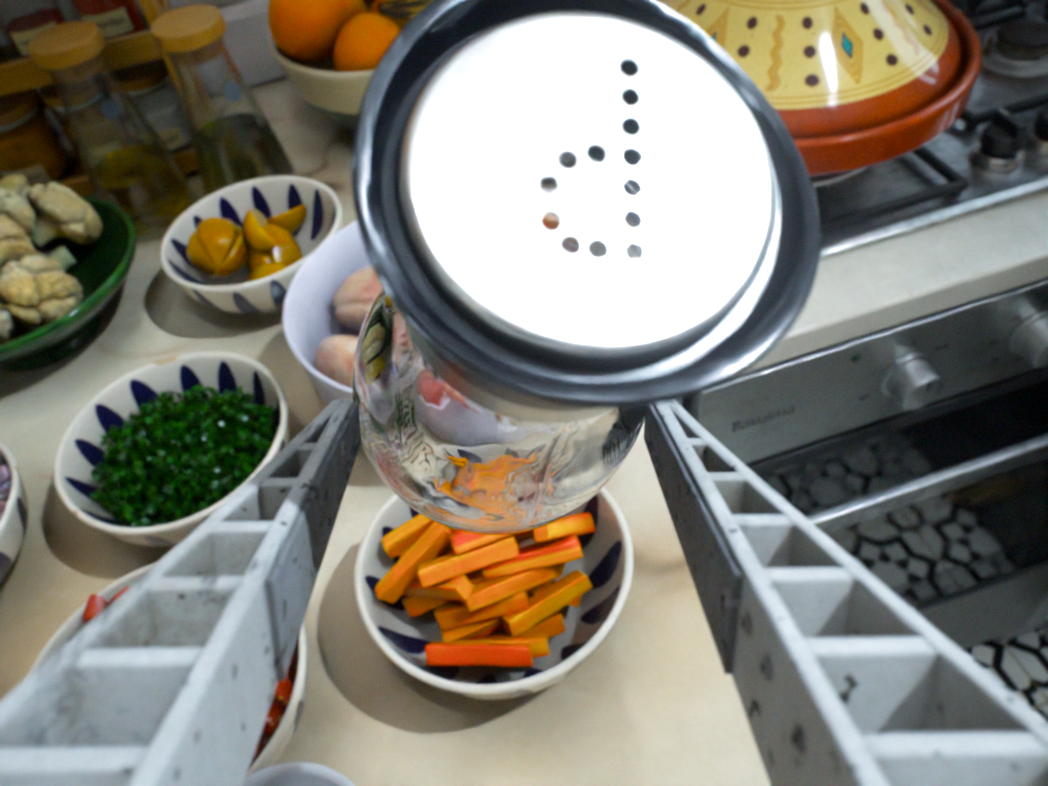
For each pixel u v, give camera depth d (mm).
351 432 156
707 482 126
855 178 738
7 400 678
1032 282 682
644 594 500
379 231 94
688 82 100
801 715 82
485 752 449
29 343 623
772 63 587
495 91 97
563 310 91
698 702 454
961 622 1203
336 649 499
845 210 710
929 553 997
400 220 99
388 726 464
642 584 504
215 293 645
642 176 96
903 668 87
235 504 120
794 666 85
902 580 1030
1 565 516
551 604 451
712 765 432
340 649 498
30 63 757
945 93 610
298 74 800
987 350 724
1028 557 1104
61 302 654
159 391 598
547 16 100
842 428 741
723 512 116
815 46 582
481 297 90
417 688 477
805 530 111
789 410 696
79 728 88
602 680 468
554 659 454
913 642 88
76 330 666
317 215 738
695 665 468
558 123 97
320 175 852
